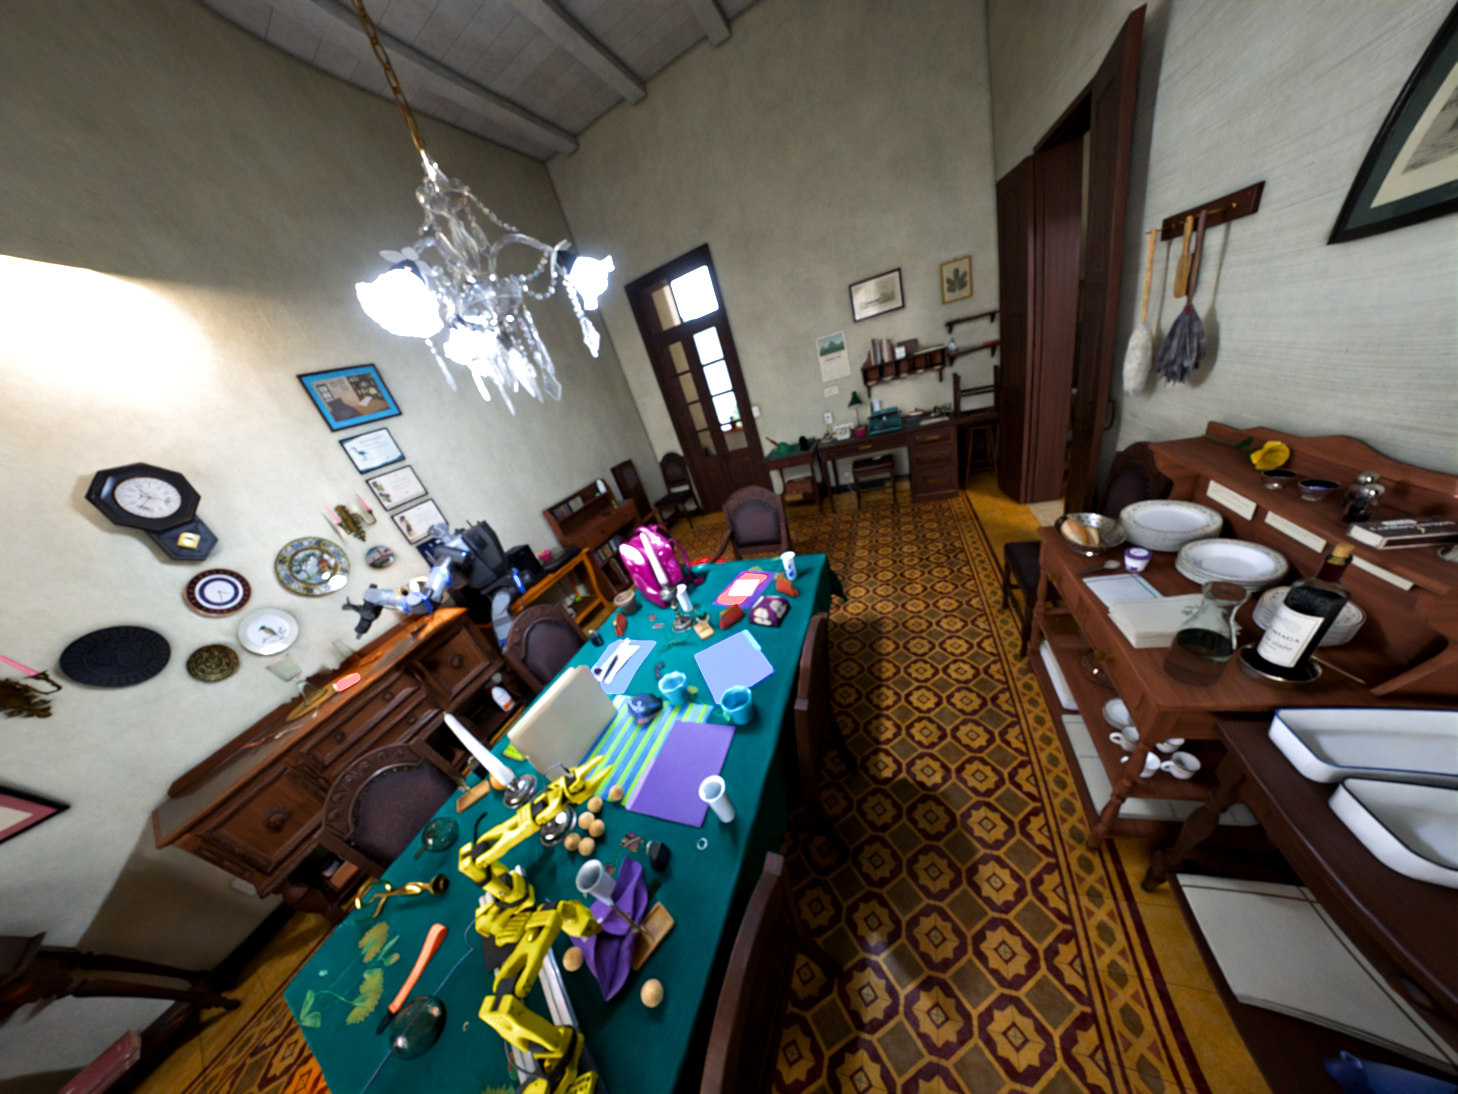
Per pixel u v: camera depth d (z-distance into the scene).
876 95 2.612
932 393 3.682
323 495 2.000
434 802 1.234
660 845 0.810
